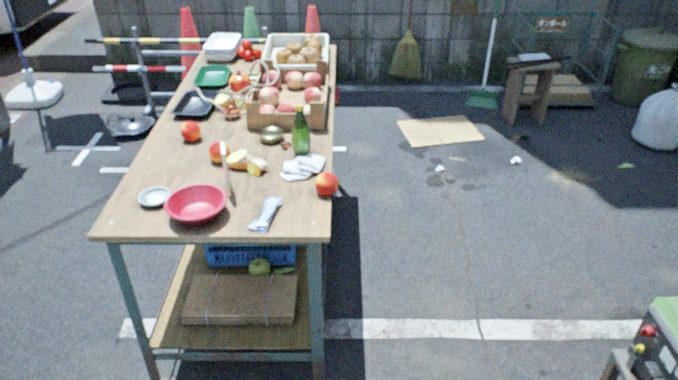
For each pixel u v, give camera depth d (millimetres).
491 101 4119
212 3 4091
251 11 3776
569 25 4069
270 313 1936
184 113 2163
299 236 1524
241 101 2196
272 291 2027
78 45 4720
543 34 4109
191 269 2203
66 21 5293
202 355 1877
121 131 3589
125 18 4159
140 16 4150
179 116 2120
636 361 1700
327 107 2217
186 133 1937
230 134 2023
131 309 1739
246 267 2213
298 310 2018
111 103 4064
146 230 1544
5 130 3698
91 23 5241
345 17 4147
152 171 1807
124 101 4054
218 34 2767
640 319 2305
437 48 4286
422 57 4330
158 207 1637
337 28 4197
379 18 4151
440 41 4254
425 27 4190
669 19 4148
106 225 1563
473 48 4285
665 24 4170
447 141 3581
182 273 2183
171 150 1923
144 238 1528
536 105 3814
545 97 3679
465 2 3957
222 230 1545
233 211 1621
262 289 2036
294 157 1884
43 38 4873
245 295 2010
